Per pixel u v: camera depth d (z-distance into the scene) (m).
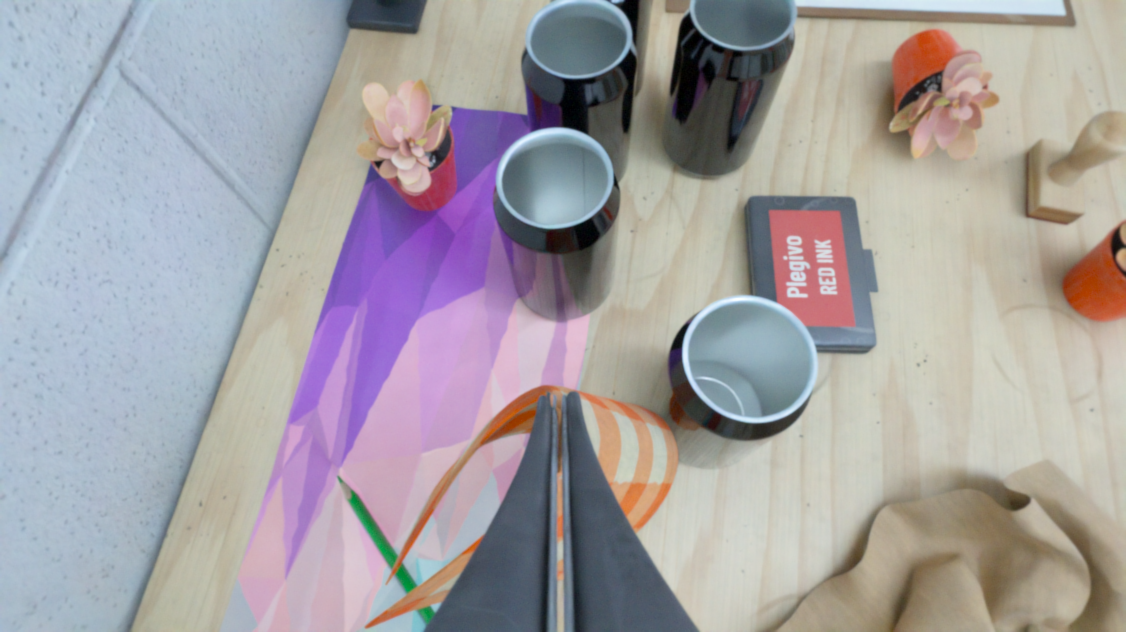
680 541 0.355
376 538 0.354
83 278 0.298
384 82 0.483
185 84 0.345
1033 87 0.457
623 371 0.393
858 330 0.378
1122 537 0.293
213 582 0.357
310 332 0.411
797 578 0.346
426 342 0.404
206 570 0.360
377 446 0.380
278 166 0.443
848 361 0.389
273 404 0.394
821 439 0.373
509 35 0.495
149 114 0.324
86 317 0.302
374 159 0.388
